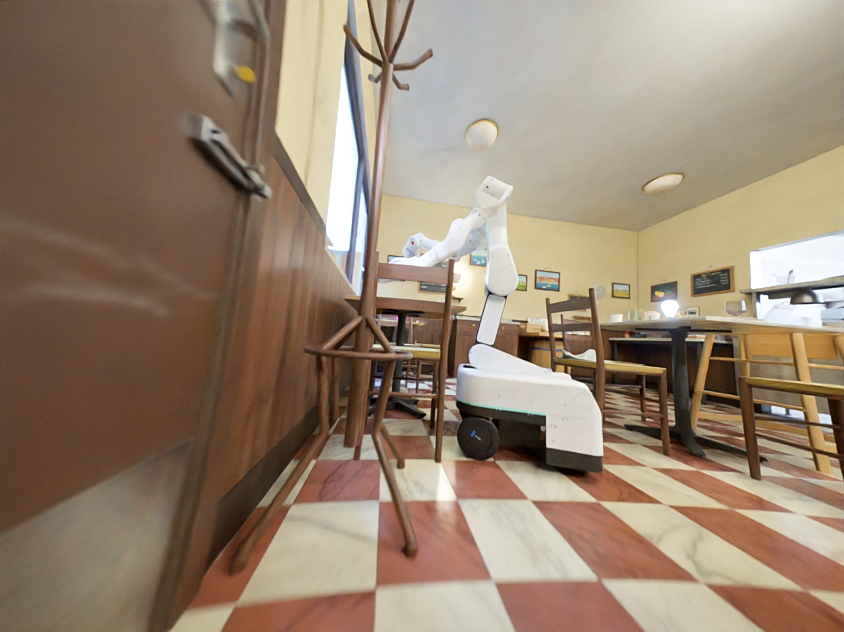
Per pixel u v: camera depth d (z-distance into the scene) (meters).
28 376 0.239
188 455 0.429
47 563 0.274
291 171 0.715
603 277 4.466
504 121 2.598
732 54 2.046
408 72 2.215
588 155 2.976
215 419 0.462
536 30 1.902
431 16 1.860
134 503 0.349
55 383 0.256
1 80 0.218
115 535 0.332
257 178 0.517
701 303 3.677
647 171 3.194
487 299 1.308
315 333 1.090
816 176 2.944
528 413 1.024
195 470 0.444
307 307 0.949
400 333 1.751
